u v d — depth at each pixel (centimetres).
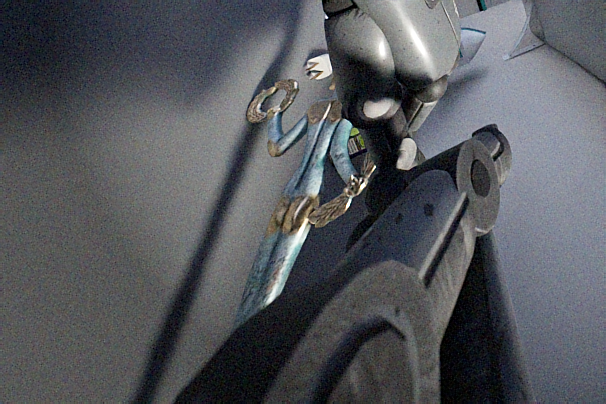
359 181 12.7
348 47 7.6
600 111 30.6
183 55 14.1
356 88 7.9
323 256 18.5
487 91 43.8
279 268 10.6
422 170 5.4
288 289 15.3
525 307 16.0
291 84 17.8
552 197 22.2
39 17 9.7
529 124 32.3
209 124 14.2
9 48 8.9
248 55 18.2
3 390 7.0
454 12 12.5
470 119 37.4
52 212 8.6
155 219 10.9
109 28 11.6
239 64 17.3
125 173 10.5
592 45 35.3
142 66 12.2
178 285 10.9
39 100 9.1
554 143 28.0
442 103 44.7
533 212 21.5
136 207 10.5
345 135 14.6
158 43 13.2
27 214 8.2
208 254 12.2
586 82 37.3
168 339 10.1
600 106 31.4
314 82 24.4
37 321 7.7
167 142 12.2
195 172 12.8
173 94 13.1
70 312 8.3
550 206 21.5
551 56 49.2
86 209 9.3
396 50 8.4
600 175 22.8
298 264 16.4
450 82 52.2
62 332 8.0
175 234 11.3
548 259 18.0
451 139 34.3
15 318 7.4
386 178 7.8
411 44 8.6
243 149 15.6
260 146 16.7
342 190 22.9
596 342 13.7
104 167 10.0
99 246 9.3
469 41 45.7
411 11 8.5
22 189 8.2
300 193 12.4
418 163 10.3
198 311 11.2
